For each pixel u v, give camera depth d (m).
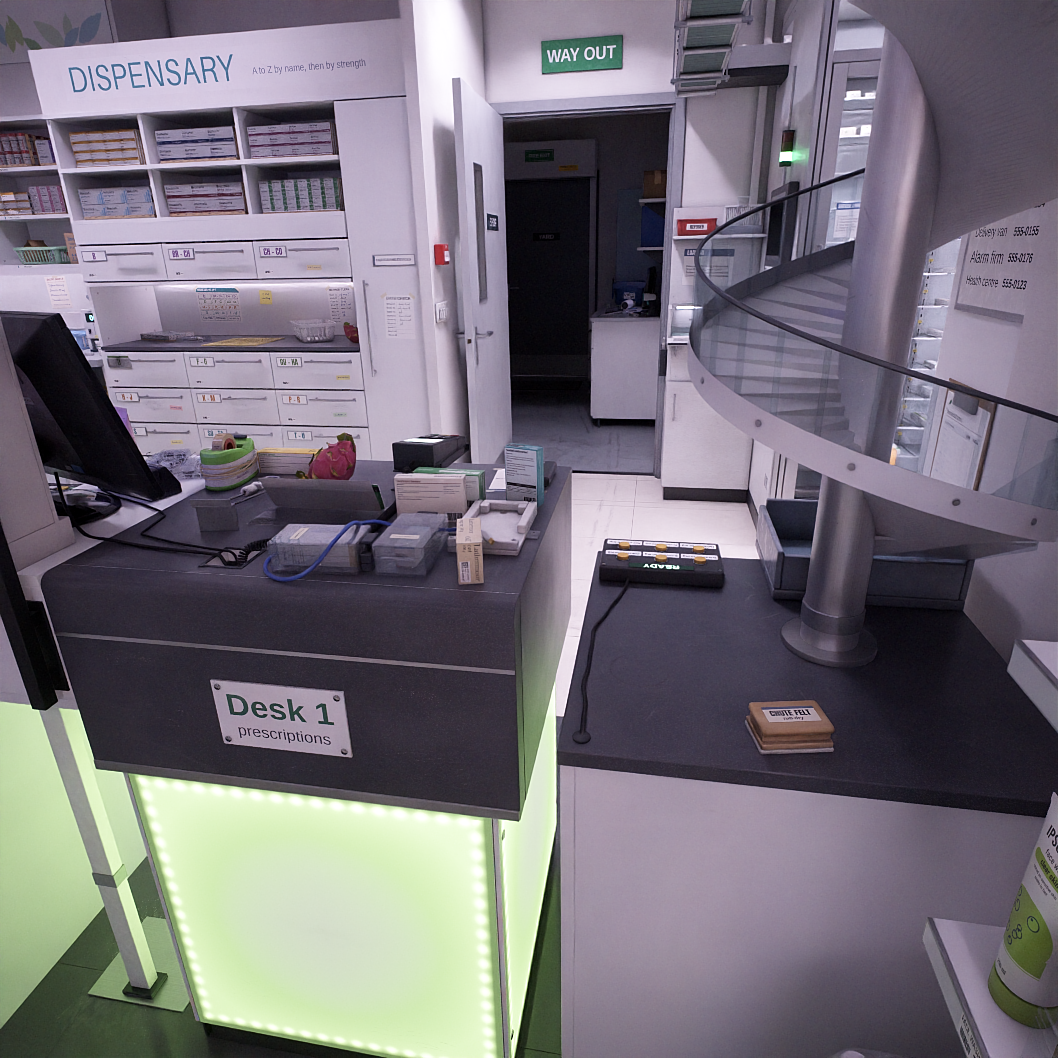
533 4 3.695
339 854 1.067
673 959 0.967
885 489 0.750
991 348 1.326
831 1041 0.970
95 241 3.419
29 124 3.781
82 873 1.540
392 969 1.144
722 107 3.710
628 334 5.523
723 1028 0.999
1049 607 1.012
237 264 3.329
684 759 0.845
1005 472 1.155
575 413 6.369
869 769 0.822
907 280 0.851
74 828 1.512
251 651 0.937
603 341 5.578
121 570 0.970
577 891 0.953
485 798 0.959
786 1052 0.994
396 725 0.940
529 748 1.009
